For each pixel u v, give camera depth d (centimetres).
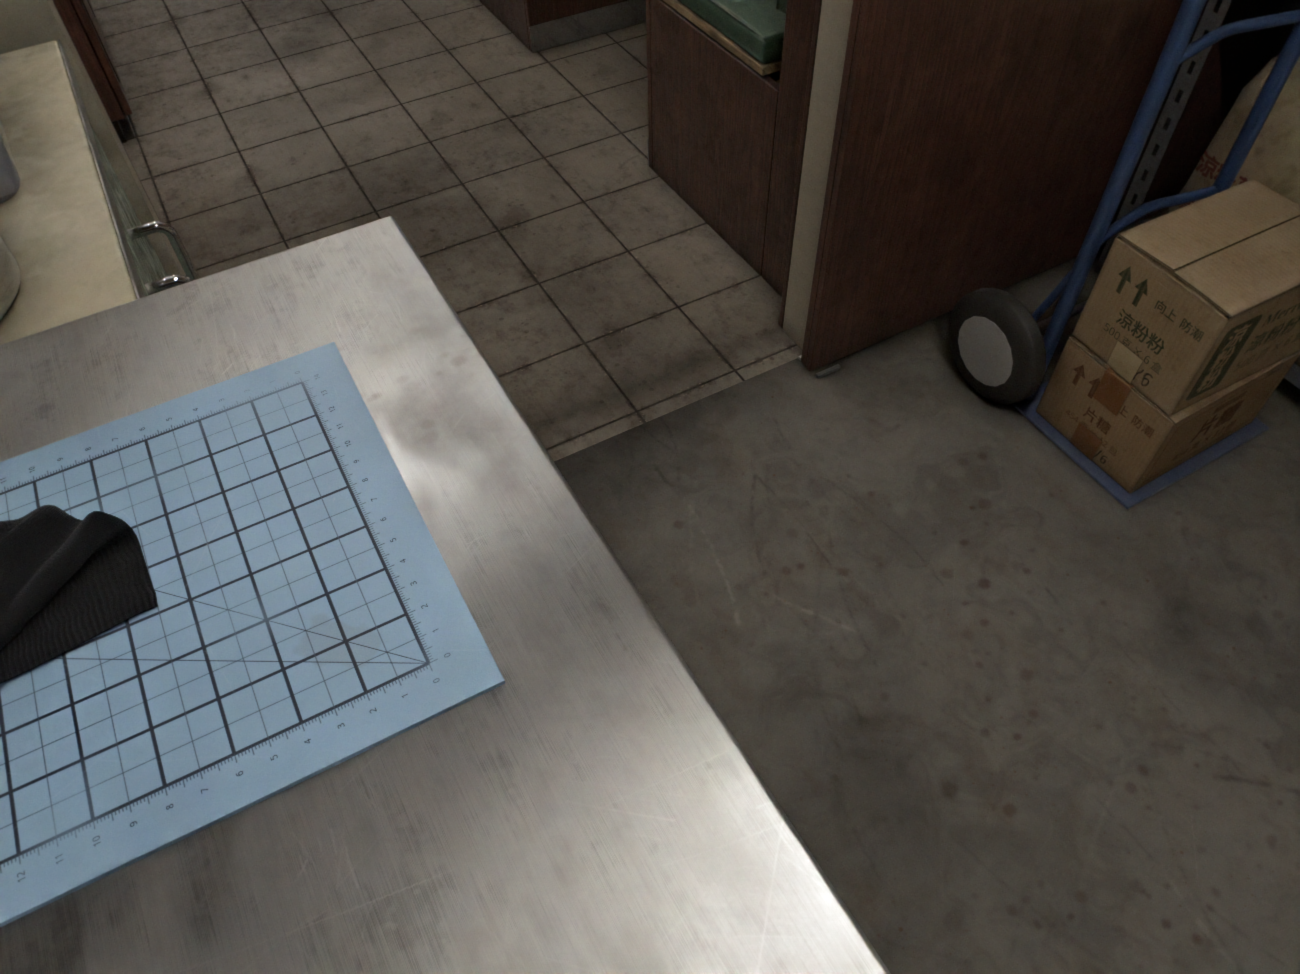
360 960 29.8
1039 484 149.9
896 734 123.8
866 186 138.8
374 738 34.4
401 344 48.1
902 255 155.1
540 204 200.3
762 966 29.6
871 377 165.7
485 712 35.2
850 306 157.7
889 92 127.8
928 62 127.5
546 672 36.2
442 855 31.9
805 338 161.9
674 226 194.5
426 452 43.5
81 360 47.9
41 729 34.7
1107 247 178.2
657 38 181.9
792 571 140.3
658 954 29.8
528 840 32.2
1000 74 136.4
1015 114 144.5
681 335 173.4
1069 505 147.1
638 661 36.5
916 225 151.4
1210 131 176.9
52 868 31.5
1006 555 141.4
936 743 122.9
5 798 33.1
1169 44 111.7
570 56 241.4
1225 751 121.2
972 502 147.8
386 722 34.7
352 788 33.4
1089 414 148.0
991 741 122.9
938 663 130.2
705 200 191.2
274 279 51.7
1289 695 126.0
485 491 41.9
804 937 30.1
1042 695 126.8
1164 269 126.5
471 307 179.5
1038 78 141.3
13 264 55.6
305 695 35.5
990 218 160.4
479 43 246.9
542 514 41.1
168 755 34.0
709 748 34.2
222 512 41.1
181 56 246.5
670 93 186.2
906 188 143.7
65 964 29.8
